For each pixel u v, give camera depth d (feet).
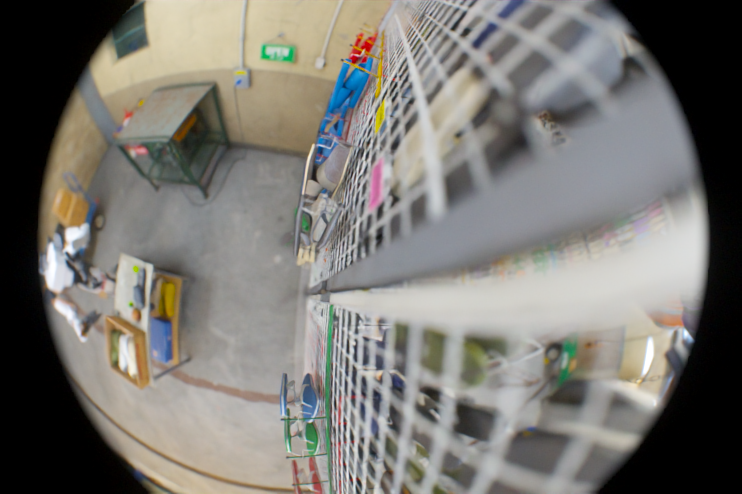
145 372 1.406
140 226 3.736
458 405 0.905
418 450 0.858
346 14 2.224
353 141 2.475
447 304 0.393
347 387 1.265
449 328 1.278
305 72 3.726
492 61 0.405
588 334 14.011
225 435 3.034
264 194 6.280
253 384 4.360
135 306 1.863
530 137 0.282
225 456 2.505
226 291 4.947
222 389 3.810
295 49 2.904
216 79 3.140
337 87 2.137
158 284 3.109
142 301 1.956
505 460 0.184
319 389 1.920
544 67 0.214
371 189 1.148
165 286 3.375
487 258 0.323
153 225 4.076
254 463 2.902
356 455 0.675
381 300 0.714
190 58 2.016
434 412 0.919
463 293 0.357
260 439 3.570
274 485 2.600
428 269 0.453
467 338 1.092
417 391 0.491
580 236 0.183
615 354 8.090
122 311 1.572
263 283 5.531
